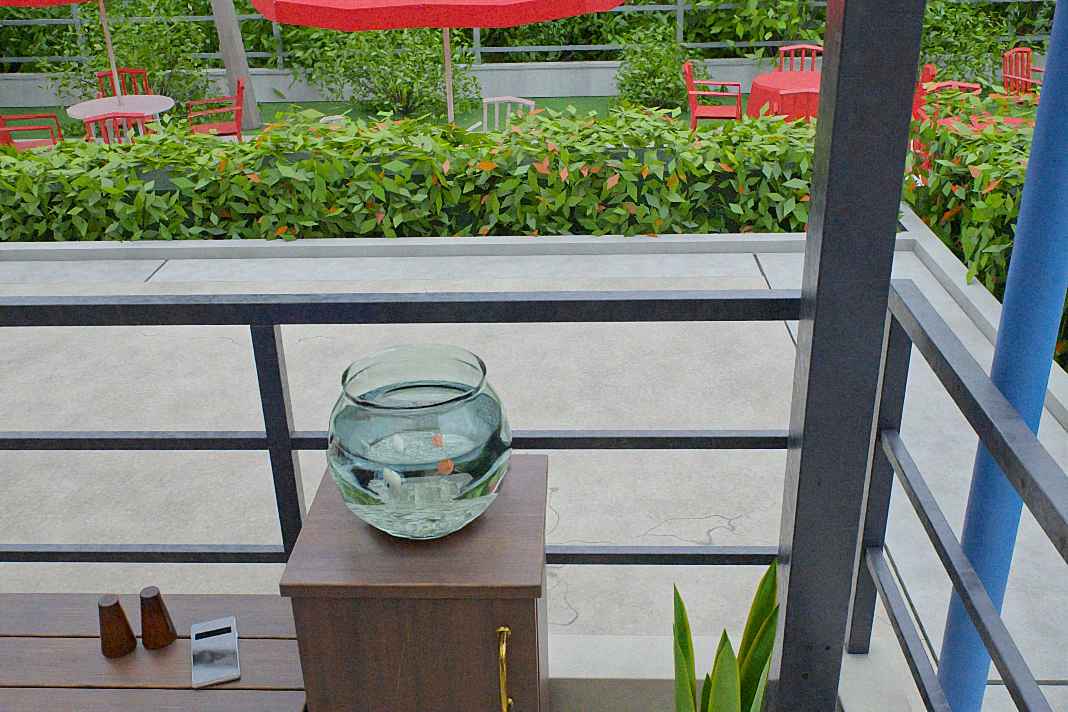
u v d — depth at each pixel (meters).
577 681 1.934
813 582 1.658
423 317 1.679
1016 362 1.501
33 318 1.710
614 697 1.947
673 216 4.699
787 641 1.710
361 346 3.814
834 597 1.669
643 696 1.943
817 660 1.724
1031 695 1.202
